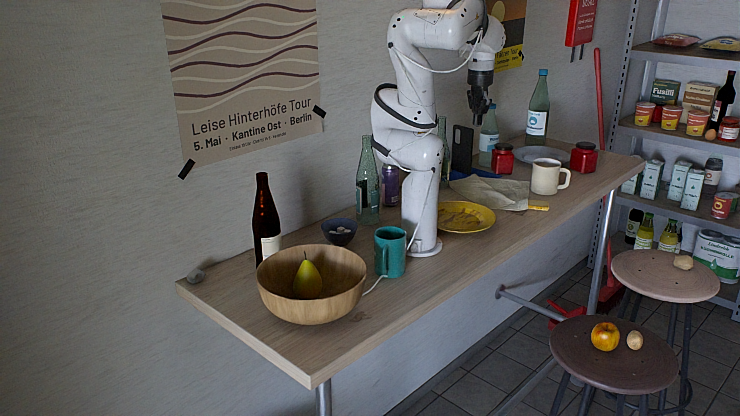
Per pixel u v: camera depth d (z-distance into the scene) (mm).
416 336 2328
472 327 2654
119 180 1267
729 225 2857
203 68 1333
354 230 1563
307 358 1168
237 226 1531
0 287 1156
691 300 1867
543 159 1928
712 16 2985
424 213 1497
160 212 1359
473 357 2722
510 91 2319
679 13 3081
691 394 2118
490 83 1731
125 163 1266
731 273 3066
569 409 2421
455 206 1782
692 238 3378
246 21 1379
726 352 2747
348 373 2068
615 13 2802
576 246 3288
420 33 1300
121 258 1321
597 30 2717
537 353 2745
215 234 1488
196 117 1355
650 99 3169
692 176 2961
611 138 3110
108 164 1240
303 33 1508
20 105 1091
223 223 1496
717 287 1922
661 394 2031
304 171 1647
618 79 2994
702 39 3045
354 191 1821
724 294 3003
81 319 1294
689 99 3037
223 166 1448
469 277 1462
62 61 1121
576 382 2556
